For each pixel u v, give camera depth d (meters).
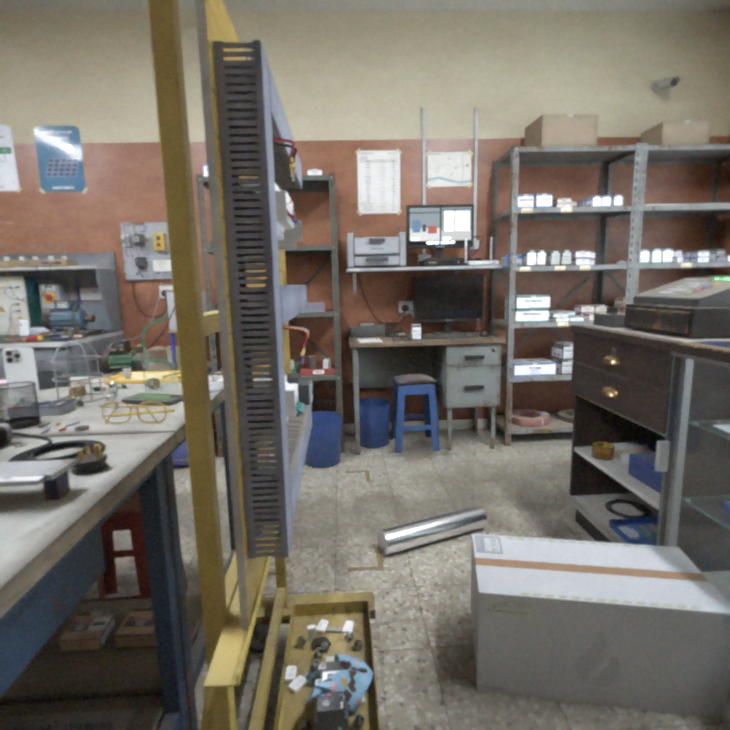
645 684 1.212
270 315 0.635
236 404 0.649
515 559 1.389
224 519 2.286
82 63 3.057
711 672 1.178
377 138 3.221
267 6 3.011
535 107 3.239
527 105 3.234
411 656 1.419
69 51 3.042
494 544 1.470
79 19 3.015
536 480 2.644
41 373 1.520
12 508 0.655
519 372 3.162
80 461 0.768
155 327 3.357
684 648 1.179
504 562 1.375
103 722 1.003
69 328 3.308
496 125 3.246
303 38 3.097
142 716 1.026
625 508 2.051
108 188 3.190
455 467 2.858
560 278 3.443
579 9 3.130
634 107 3.271
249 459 0.669
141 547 1.442
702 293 1.506
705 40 3.221
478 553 1.424
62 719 1.012
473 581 1.449
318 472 2.833
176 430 0.997
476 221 3.346
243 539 0.667
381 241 2.921
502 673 1.273
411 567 1.863
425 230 3.083
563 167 3.314
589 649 1.221
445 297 3.292
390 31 3.115
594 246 3.416
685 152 3.120
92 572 0.789
